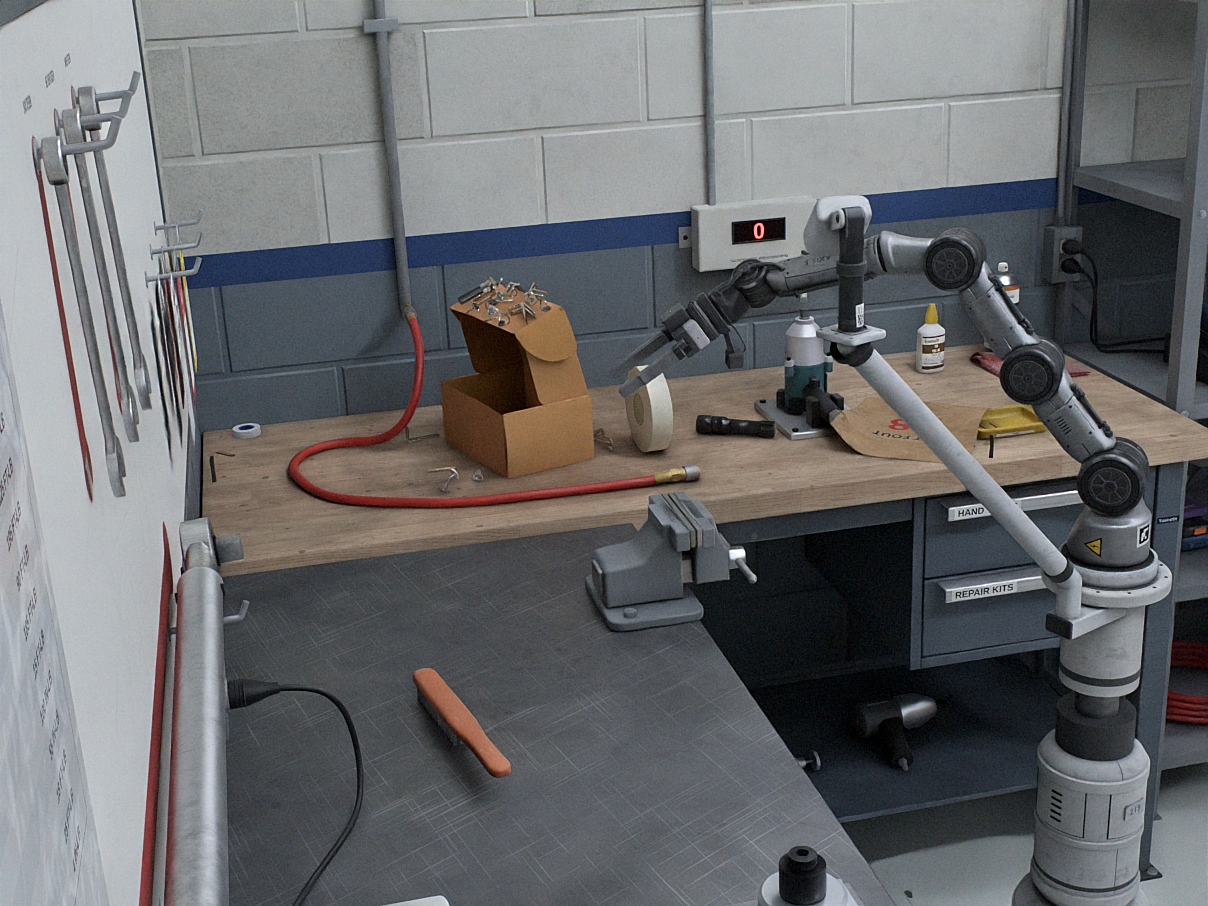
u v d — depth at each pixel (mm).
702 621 3283
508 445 2571
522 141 2869
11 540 617
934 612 2680
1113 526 2127
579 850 1577
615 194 2942
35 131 860
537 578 2210
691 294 3042
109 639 914
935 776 2964
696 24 2874
